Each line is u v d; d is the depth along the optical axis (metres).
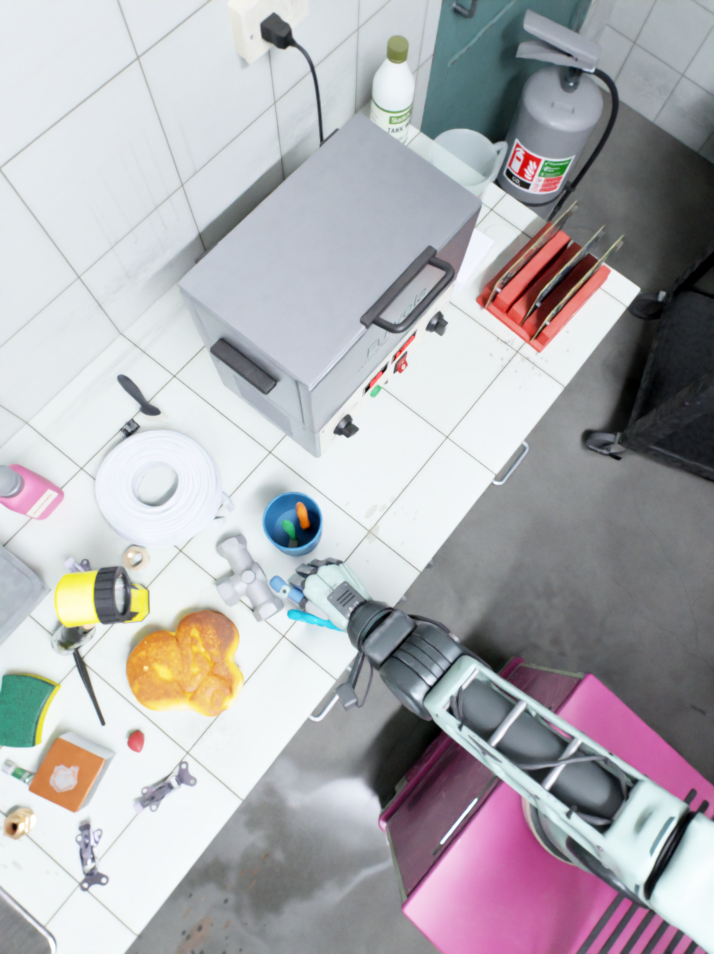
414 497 0.945
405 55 0.915
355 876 1.551
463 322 1.027
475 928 0.996
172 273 0.982
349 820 1.581
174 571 0.887
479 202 0.735
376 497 0.940
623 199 2.139
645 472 1.890
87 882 0.781
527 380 1.010
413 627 0.691
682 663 1.753
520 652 1.723
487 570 1.773
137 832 0.801
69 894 0.778
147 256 0.904
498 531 1.805
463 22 1.272
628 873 0.466
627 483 1.877
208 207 0.947
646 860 0.457
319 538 0.866
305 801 1.584
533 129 1.482
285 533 0.909
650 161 2.190
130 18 0.634
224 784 0.824
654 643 1.761
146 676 0.796
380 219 0.717
